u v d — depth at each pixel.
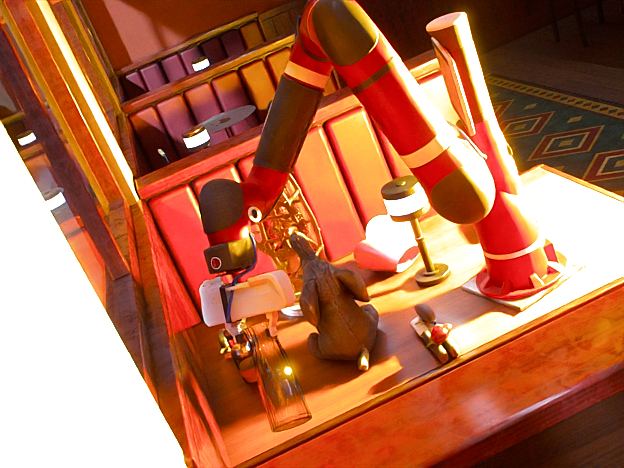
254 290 1.523
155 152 4.311
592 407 1.023
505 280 1.771
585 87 5.103
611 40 5.792
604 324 1.045
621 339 1.005
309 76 1.561
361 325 1.747
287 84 1.572
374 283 2.077
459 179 1.479
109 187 2.353
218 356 2.031
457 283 1.921
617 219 1.915
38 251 0.838
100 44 5.725
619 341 1.003
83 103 2.309
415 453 0.955
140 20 5.980
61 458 0.600
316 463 1.006
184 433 1.194
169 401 1.295
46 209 0.984
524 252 1.734
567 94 5.092
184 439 1.179
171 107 4.275
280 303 1.494
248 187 1.591
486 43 6.732
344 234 2.763
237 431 1.700
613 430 1.044
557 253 1.832
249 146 2.602
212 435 1.536
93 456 0.688
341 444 1.022
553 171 2.291
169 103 4.268
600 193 2.066
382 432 1.013
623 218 1.909
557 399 0.955
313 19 1.407
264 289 1.512
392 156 2.737
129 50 6.026
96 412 0.768
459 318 1.779
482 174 1.508
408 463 0.944
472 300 1.827
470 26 6.652
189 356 1.790
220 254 1.492
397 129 1.444
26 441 0.544
